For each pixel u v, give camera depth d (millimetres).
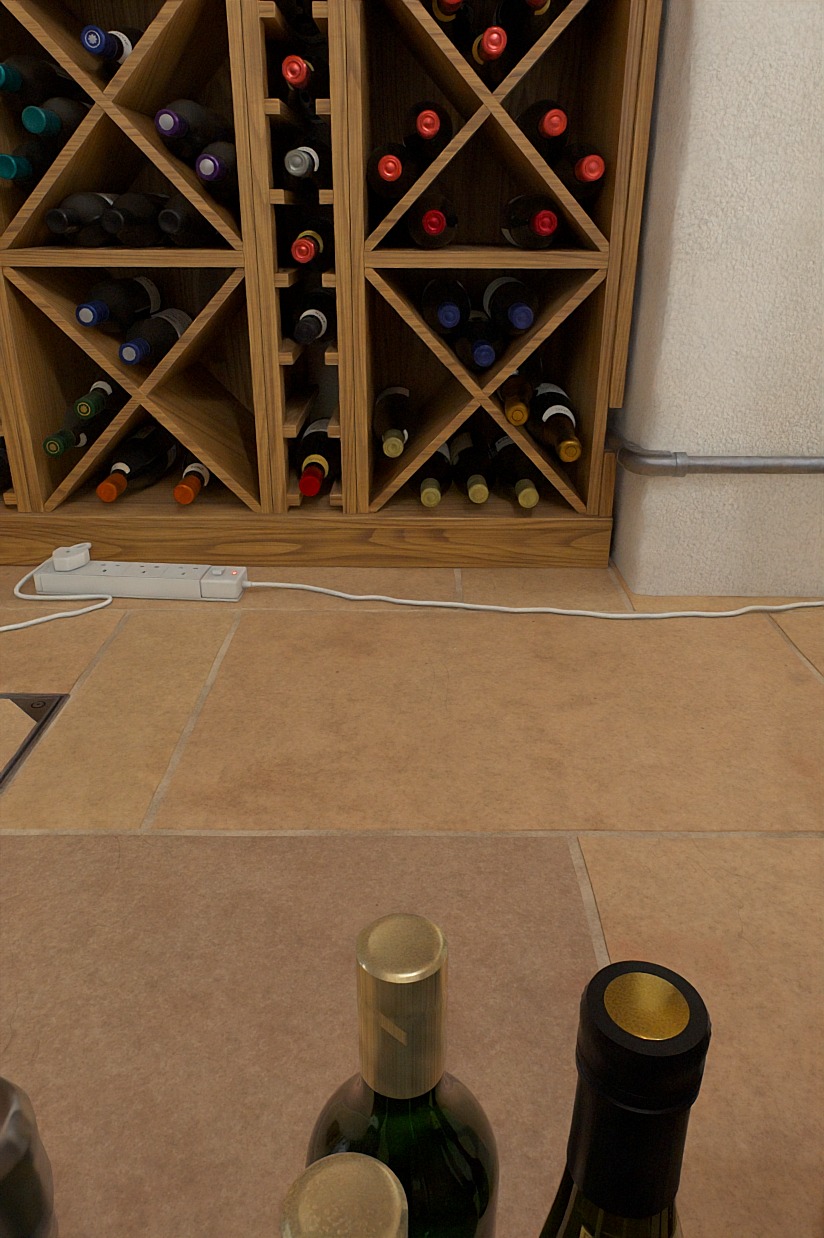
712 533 1298
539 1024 633
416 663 1136
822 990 662
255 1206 517
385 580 1391
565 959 688
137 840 816
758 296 1163
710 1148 549
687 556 1313
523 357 1323
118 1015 639
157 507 1445
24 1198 227
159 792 889
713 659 1149
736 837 825
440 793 883
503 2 1228
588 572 1427
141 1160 542
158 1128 560
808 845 813
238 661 1141
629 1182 231
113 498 1388
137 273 1608
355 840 817
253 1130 559
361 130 1197
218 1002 649
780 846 812
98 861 790
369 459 1434
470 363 1384
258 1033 625
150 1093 583
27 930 714
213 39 1349
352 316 1304
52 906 739
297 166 1183
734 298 1164
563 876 774
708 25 1042
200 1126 562
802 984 667
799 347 1188
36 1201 232
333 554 1431
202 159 1194
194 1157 543
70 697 1061
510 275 1608
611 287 1278
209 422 1489
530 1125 563
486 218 1569
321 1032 626
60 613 1255
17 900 745
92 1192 524
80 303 1392
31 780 902
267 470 1389
